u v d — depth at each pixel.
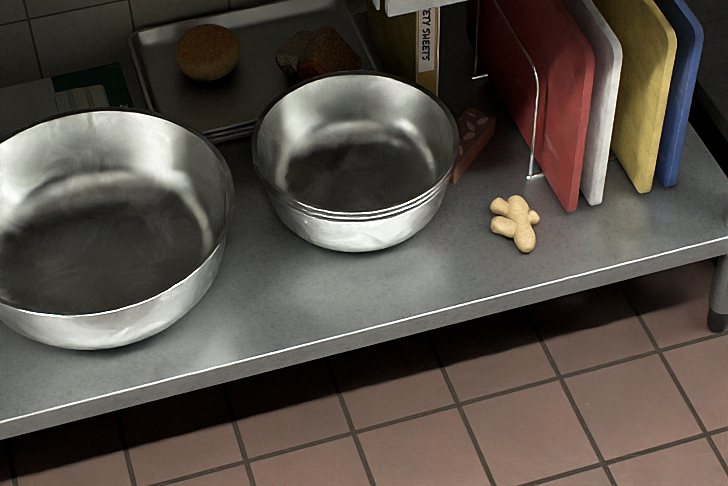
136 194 1.965
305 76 2.036
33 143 1.906
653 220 1.940
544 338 2.088
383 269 1.891
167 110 2.078
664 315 2.112
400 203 1.803
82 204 1.960
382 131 2.011
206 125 2.055
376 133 2.012
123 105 2.101
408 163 1.985
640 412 1.996
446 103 2.106
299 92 1.958
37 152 1.917
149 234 1.935
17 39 2.150
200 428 1.993
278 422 1.998
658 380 2.033
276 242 1.927
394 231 1.846
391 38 2.082
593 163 1.898
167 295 1.715
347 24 2.181
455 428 1.985
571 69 1.793
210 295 1.866
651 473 1.929
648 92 1.851
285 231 1.940
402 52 2.033
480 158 2.027
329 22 2.205
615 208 1.956
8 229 1.912
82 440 1.984
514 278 1.875
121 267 1.899
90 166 1.959
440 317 1.851
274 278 1.884
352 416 2.002
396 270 1.889
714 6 2.277
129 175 1.965
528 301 1.883
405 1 1.423
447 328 2.104
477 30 2.068
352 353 2.077
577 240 1.918
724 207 1.954
